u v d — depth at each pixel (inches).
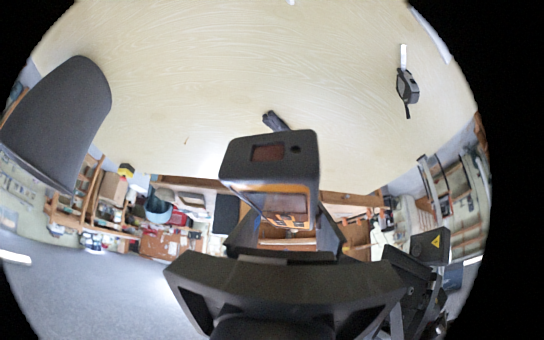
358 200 38.10
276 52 6.45
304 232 61.50
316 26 3.86
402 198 89.65
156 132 14.62
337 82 7.40
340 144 14.03
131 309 35.31
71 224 29.83
